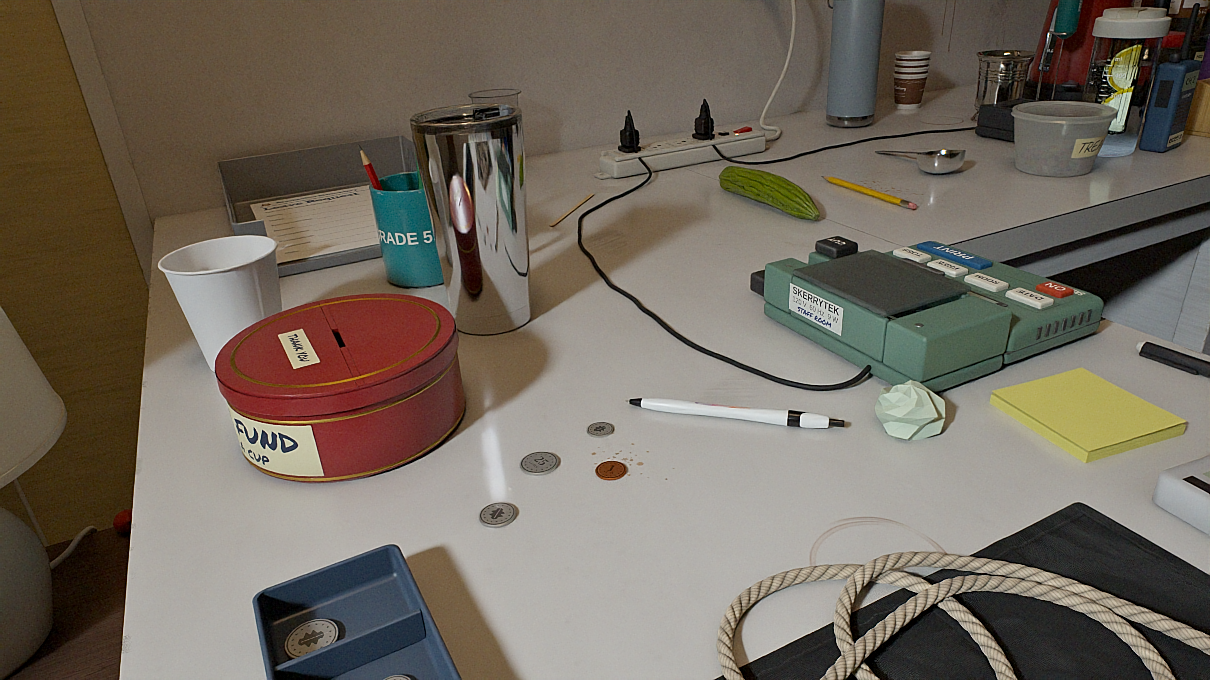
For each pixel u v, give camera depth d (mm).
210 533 445
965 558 380
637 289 736
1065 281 1352
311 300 758
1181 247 1171
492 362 617
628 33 1270
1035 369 560
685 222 911
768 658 344
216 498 475
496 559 412
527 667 348
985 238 821
